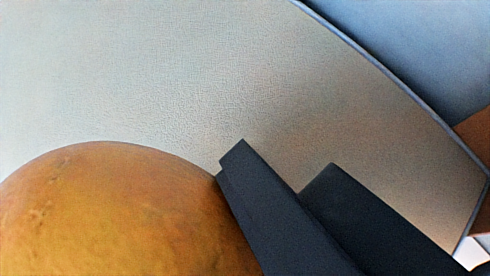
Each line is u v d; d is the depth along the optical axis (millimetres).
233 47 131
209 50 130
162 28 132
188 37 131
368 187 116
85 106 119
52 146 113
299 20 138
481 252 185
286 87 127
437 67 126
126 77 124
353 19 145
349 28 151
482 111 105
